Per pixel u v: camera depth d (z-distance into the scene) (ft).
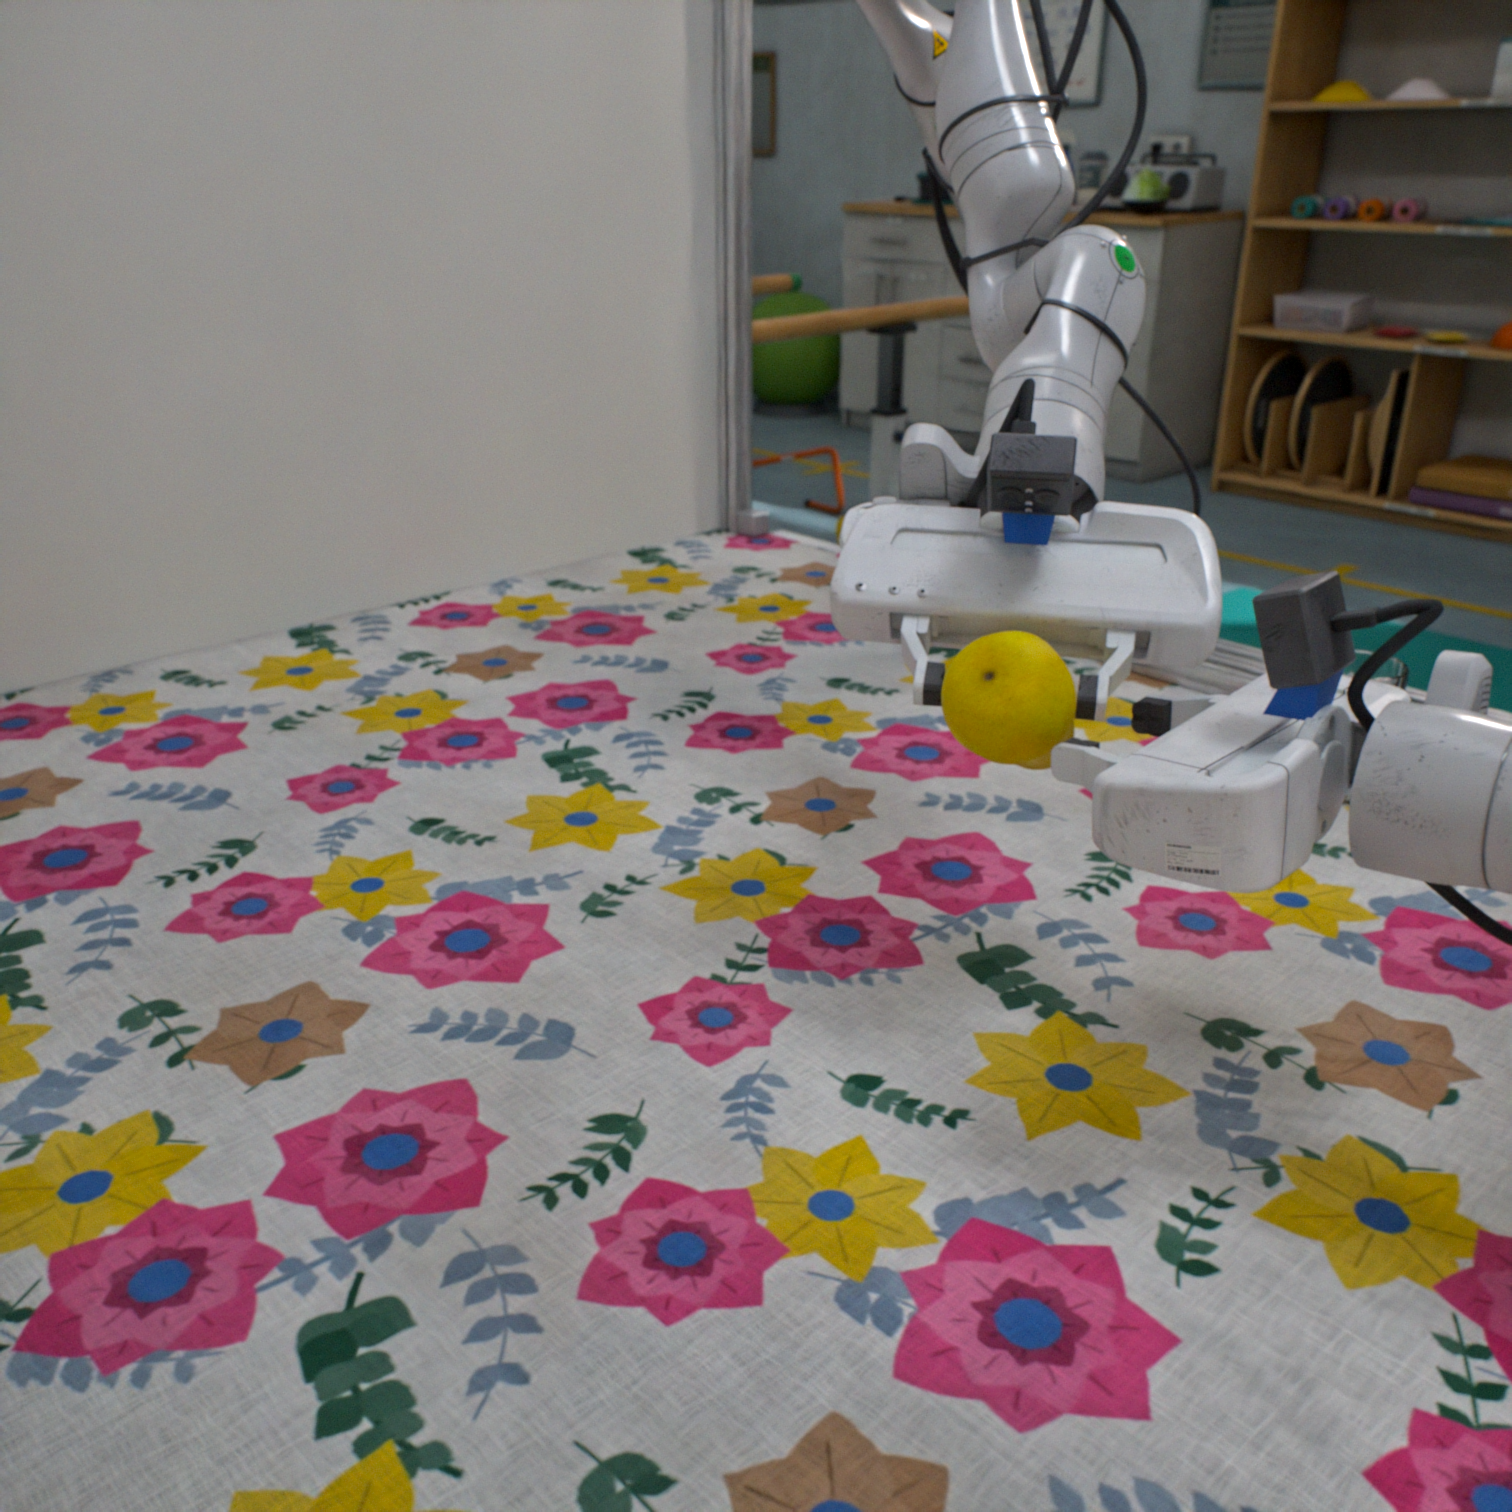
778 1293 2.046
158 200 4.083
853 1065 2.536
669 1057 2.558
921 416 19.540
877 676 4.318
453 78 4.566
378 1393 1.891
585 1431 1.835
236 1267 2.098
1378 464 15.580
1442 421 15.853
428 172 4.598
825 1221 2.178
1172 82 17.505
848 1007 2.702
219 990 2.761
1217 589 2.427
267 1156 2.320
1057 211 2.984
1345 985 2.774
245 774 3.672
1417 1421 1.855
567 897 3.087
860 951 2.884
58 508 4.140
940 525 2.588
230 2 4.065
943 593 2.498
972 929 2.963
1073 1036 2.617
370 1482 1.770
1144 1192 2.239
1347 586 13.561
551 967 2.831
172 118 4.048
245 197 4.240
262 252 4.318
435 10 4.465
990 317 2.949
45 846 3.311
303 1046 2.593
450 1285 2.062
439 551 5.027
